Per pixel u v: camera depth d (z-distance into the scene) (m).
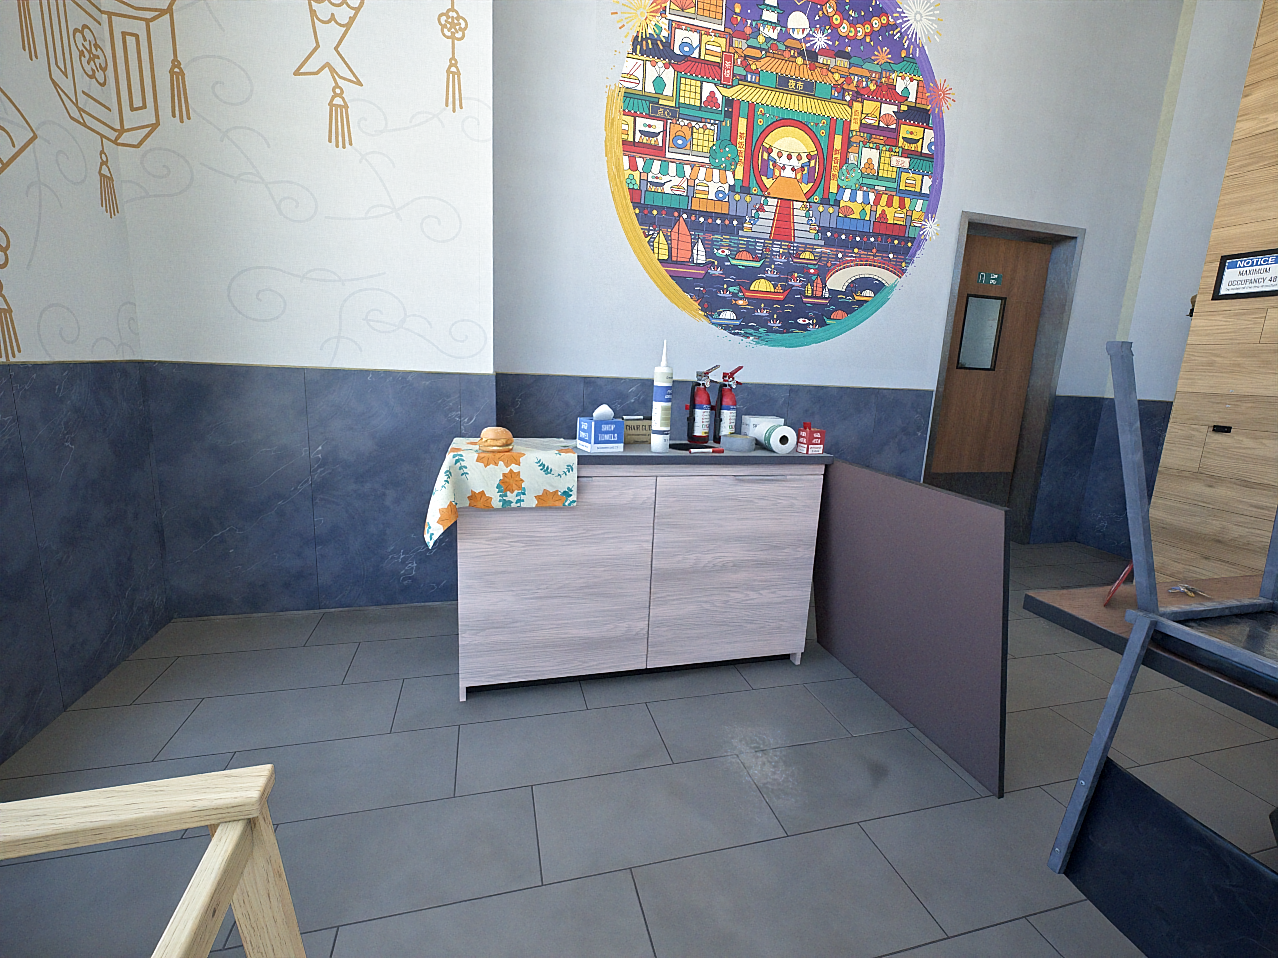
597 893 1.229
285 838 1.329
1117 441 3.859
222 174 2.115
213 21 2.023
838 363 3.349
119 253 2.029
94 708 1.760
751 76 2.895
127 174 2.042
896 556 1.793
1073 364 3.824
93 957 1.054
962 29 3.148
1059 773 1.677
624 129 2.784
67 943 1.077
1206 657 0.787
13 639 1.553
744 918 1.189
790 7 2.880
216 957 1.065
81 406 1.819
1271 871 0.684
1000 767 1.538
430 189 2.305
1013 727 1.888
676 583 1.990
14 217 1.577
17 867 1.225
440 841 1.341
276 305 2.242
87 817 0.482
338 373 2.337
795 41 2.920
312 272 2.252
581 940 1.128
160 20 1.984
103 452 1.922
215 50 2.040
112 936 1.093
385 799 1.458
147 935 1.098
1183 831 0.765
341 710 1.808
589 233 2.836
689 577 2.000
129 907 1.150
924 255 3.361
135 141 2.030
